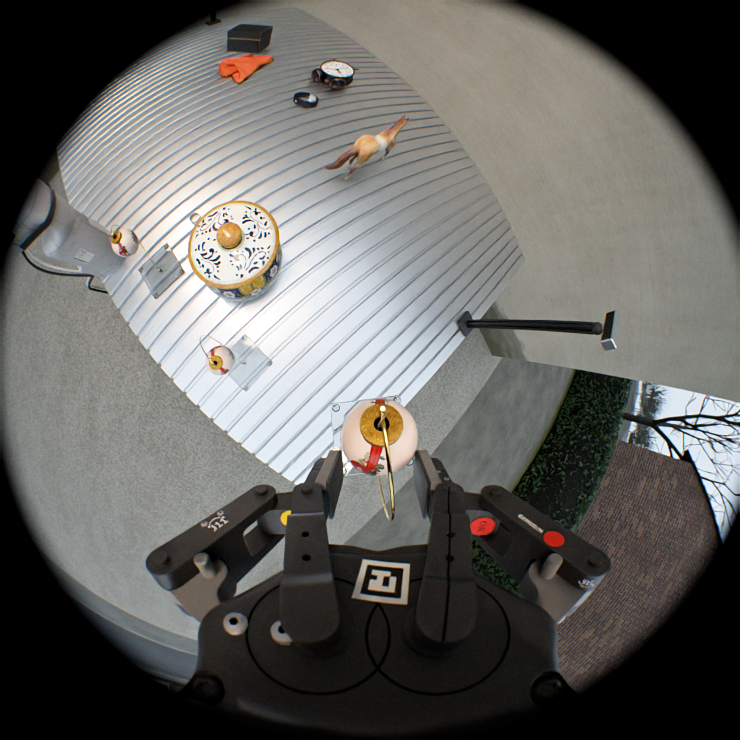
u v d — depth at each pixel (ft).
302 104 1.075
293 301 1.474
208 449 3.604
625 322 2.448
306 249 1.450
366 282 1.685
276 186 1.247
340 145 1.362
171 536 3.125
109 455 2.407
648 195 0.921
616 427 7.348
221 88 0.695
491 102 1.510
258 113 0.975
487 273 2.272
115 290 0.844
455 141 1.894
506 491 0.236
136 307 0.952
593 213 1.830
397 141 1.563
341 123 1.316
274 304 1.419
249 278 0.898
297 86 1.004
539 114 1.250
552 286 3.411
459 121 2.091
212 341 1.264
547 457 9.470
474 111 1.794
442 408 6.090
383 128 1.473
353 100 1.270
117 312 2.388
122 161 0.528
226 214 0.769
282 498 0.254
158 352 1.083
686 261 0.894
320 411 1.717
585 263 2.518
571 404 10.420
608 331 0.907
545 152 1.684
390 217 1.720
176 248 1.026
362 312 1.709
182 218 0.994
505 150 2.086
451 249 2.026
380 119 1.435
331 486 0.297
